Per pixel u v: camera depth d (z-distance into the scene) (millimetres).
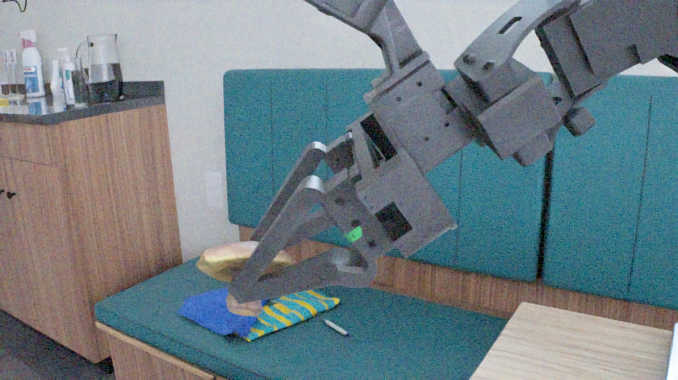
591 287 1102
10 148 1662
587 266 1100
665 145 976
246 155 1570
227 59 1612
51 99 1936
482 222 1215
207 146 1745
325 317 1198
